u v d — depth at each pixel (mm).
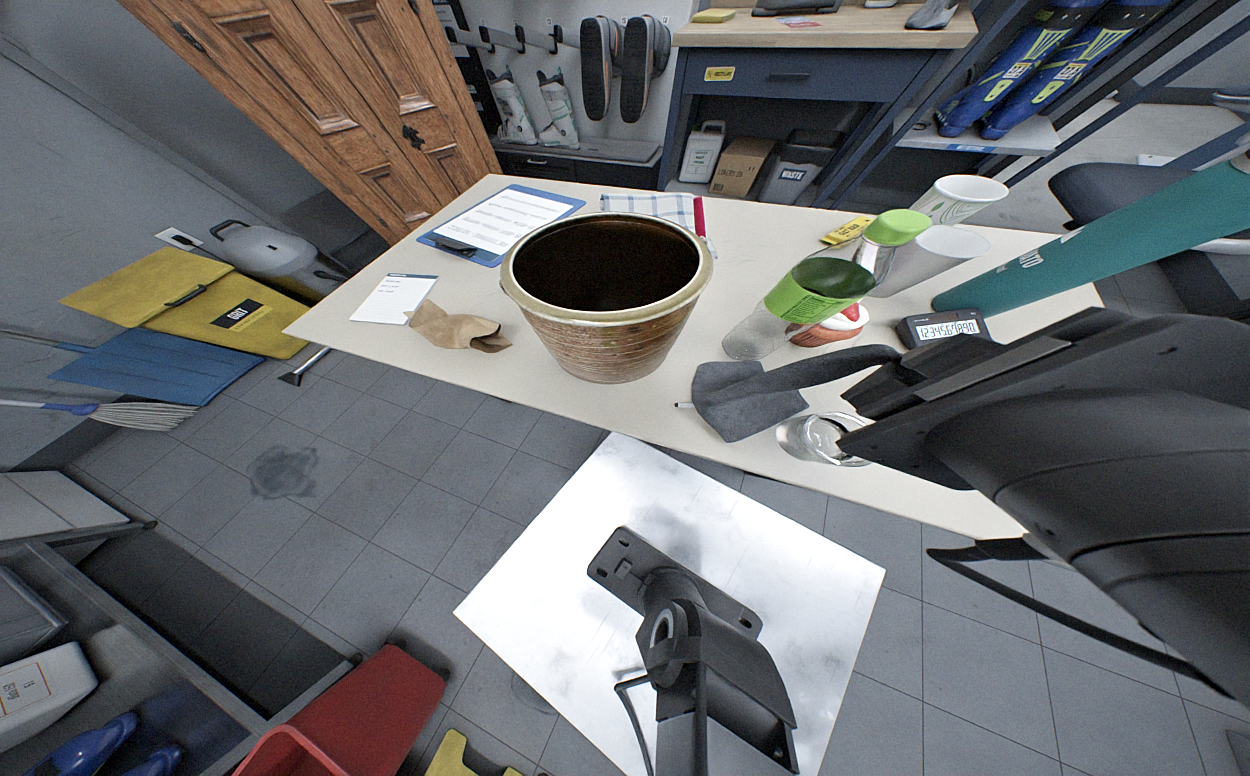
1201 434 59
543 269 234
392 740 518
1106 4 683
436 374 342
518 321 379
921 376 152
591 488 321
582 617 263
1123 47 807
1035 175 1665
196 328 974
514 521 876
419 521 892
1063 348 77
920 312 348
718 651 149
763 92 911
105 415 973
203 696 558
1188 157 1354
